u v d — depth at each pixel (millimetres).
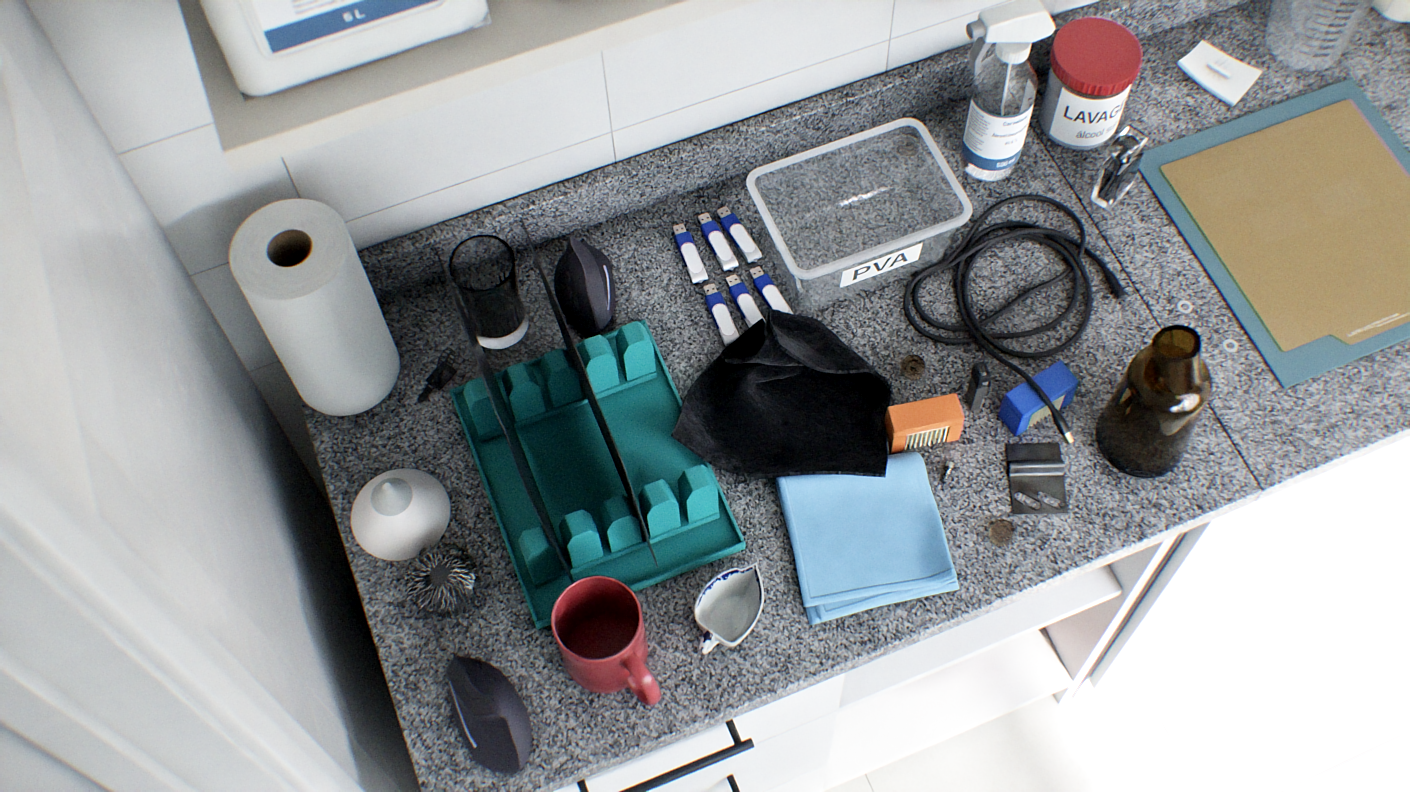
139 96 1263
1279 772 2223
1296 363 1548
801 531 1462
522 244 1626
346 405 1524
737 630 1418
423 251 1567
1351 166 1664
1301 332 1564
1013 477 1495
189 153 1343
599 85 1489
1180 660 2309
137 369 1065
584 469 1503
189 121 1310
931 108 1714
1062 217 1643
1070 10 1696
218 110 1076
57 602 708
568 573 1373
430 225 1571
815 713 1648
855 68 1631
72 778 889
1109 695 2285
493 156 1517
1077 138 1663
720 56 1524
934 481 1497
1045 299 1594
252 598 1189
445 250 1580
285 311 1360
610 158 1596
